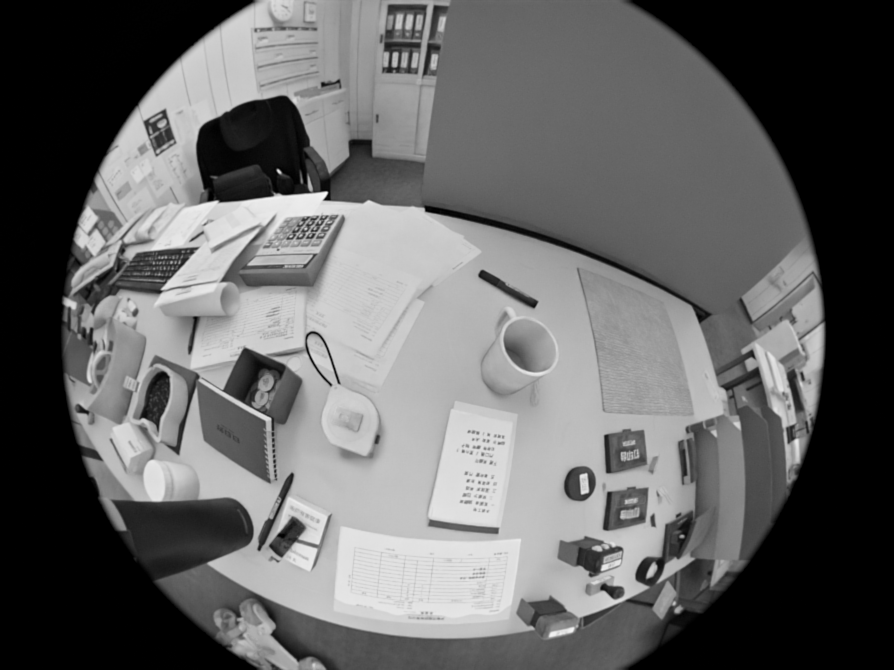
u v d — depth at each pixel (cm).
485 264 47.7
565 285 48.9
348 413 26.8
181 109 36.7
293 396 29.0
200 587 33.4
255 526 19.9
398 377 34.0
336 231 44.1
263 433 21.8
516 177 48.3
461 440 30.5
